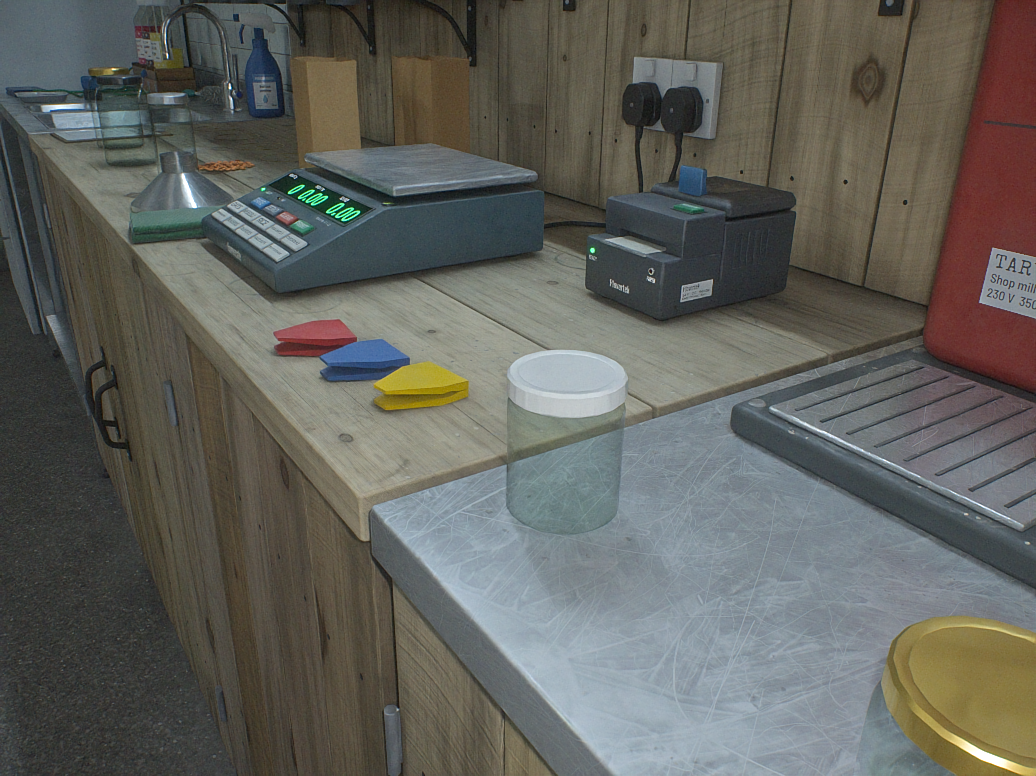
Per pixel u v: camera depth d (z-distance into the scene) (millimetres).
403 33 1620
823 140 898
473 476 530
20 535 2030
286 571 740
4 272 4001
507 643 391
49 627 1732
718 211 785
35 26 2731
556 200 1297
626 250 796
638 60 1086
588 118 1215
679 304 788
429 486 535
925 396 583
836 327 789
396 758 569
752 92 962
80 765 1420
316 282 853
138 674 1614
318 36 1964
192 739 1473
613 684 368
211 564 1070
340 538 587
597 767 334
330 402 628
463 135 1284
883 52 821
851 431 531
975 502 458
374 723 613
